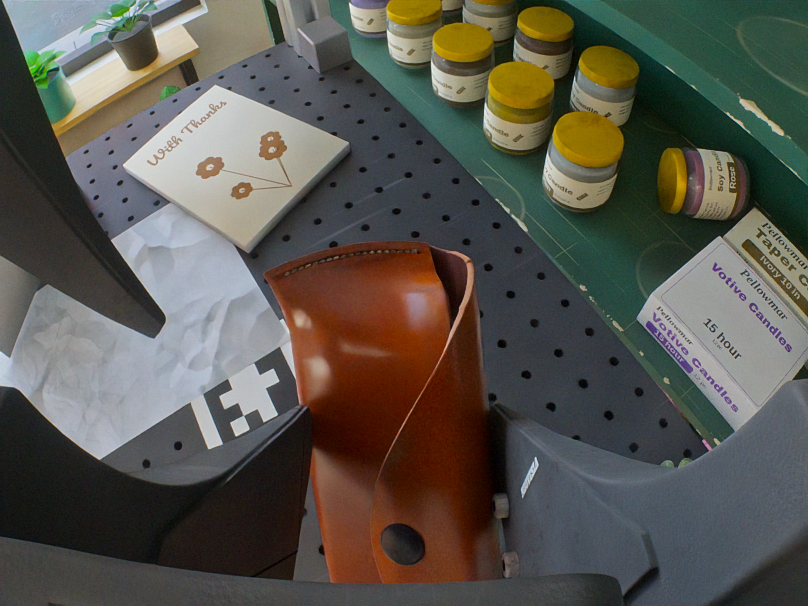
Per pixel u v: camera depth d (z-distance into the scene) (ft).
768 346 1.477
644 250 1.877
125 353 1.153
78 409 1.087
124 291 0.357
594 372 1.076
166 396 1.097
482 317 1.153
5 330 1.139
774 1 1.078
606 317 1.771
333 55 1.564
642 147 2.131
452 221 1.281
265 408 1.077
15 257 0.356
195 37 4.810
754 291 1.576
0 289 1.115
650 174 2.055
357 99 1.520
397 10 2.192
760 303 1.553
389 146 1.415
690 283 1.606
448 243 1.250
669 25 0.999
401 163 1.381
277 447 0.347
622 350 1.095
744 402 1.419
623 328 1.732
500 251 1.232
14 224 0.313
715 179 1.723
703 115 1.996
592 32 2.282
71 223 0.302
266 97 1.557
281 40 3.373
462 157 2.136
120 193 1.409
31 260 0.353
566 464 0.275
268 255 1.264
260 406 1.080
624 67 1.937
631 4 1.041
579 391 1.058
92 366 1.141
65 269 0.351
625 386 1.056
